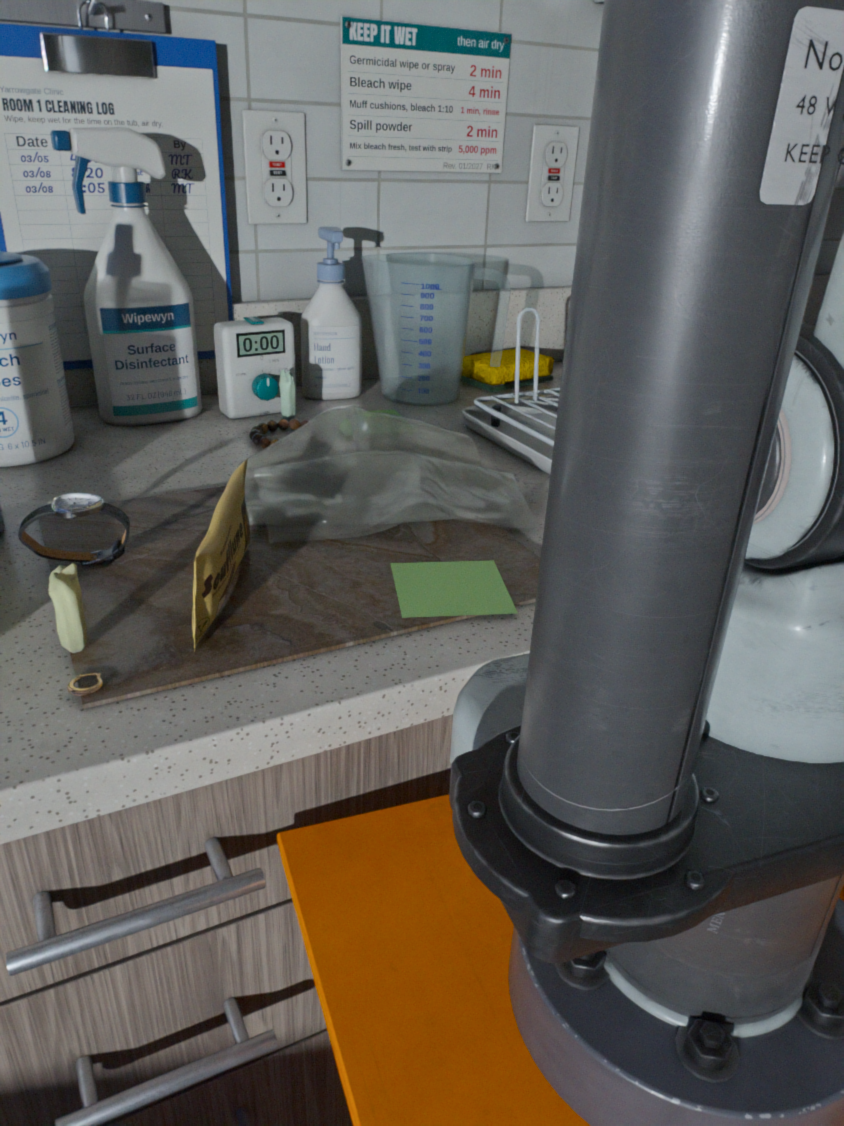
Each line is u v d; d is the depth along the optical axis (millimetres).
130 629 510
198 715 444
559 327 1159
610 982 370
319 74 899
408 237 1024
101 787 412
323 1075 662
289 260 970
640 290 172
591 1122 357
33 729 429
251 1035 600
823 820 260
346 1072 376
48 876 460
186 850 498
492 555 618
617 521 194
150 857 487
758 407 182
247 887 473
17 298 695
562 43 1006
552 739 231
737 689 282
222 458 788
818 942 345
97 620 518
